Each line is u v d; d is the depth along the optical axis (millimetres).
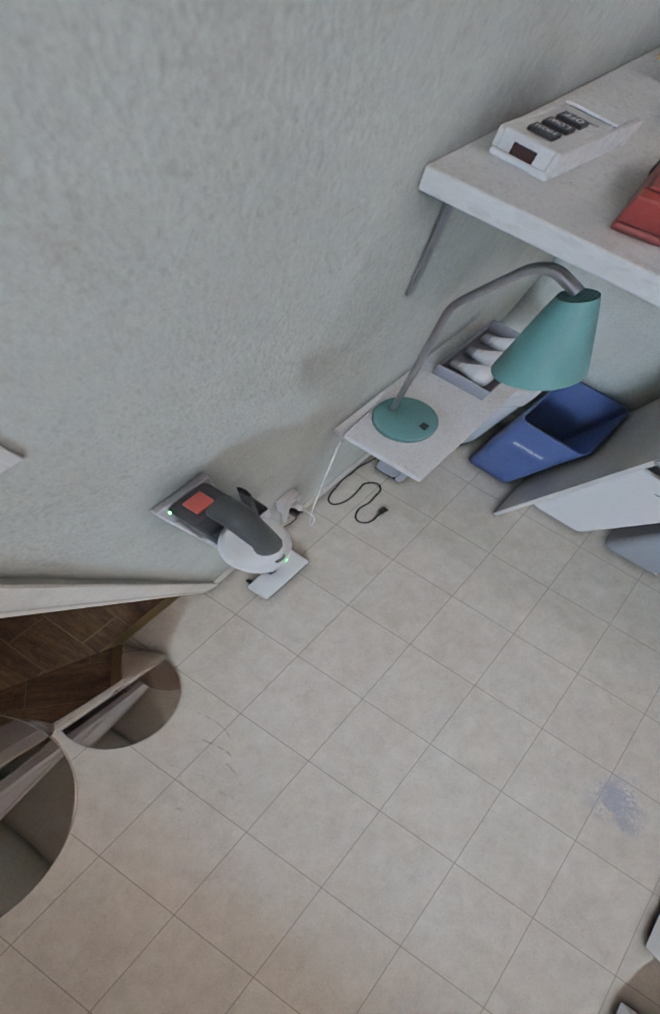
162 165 148
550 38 259
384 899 1037
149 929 965
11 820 544
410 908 1036
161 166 149
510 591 1403
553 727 1246
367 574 1369
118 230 156
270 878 1028
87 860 1001
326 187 220
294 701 1192
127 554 465
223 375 300
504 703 1257
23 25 99
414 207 306
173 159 150
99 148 130
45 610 397
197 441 359
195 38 125
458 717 1226
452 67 216
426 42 191
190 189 164
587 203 274
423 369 812
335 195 230
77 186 134
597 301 374
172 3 115
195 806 1068
